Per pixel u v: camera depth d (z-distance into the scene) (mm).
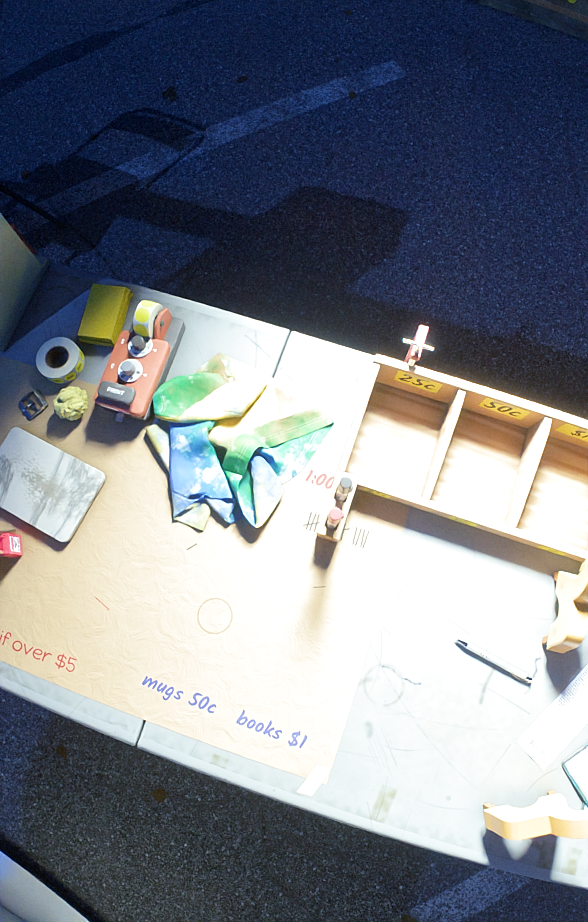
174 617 838
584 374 1708
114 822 1422
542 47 2060
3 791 1440
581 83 2010
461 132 1941
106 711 806
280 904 1367
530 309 1763
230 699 809
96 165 1928
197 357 938
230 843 1408
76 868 1390
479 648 814
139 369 877
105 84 2029
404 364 836
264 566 854
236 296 1787
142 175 1911
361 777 780
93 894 1373
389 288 1786
